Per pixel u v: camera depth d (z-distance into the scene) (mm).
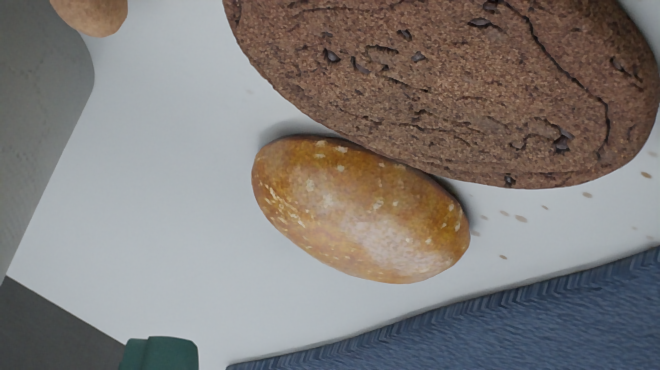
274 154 442
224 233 520
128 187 515
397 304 523
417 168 435
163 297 590
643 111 359
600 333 477
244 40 390
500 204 440
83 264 589
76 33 436
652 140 386
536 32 345
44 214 560
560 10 336
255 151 463
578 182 394
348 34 370
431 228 438
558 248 451
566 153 384
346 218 438
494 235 457
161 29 420
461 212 442
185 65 433
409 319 526
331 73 388
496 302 485
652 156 393
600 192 416
